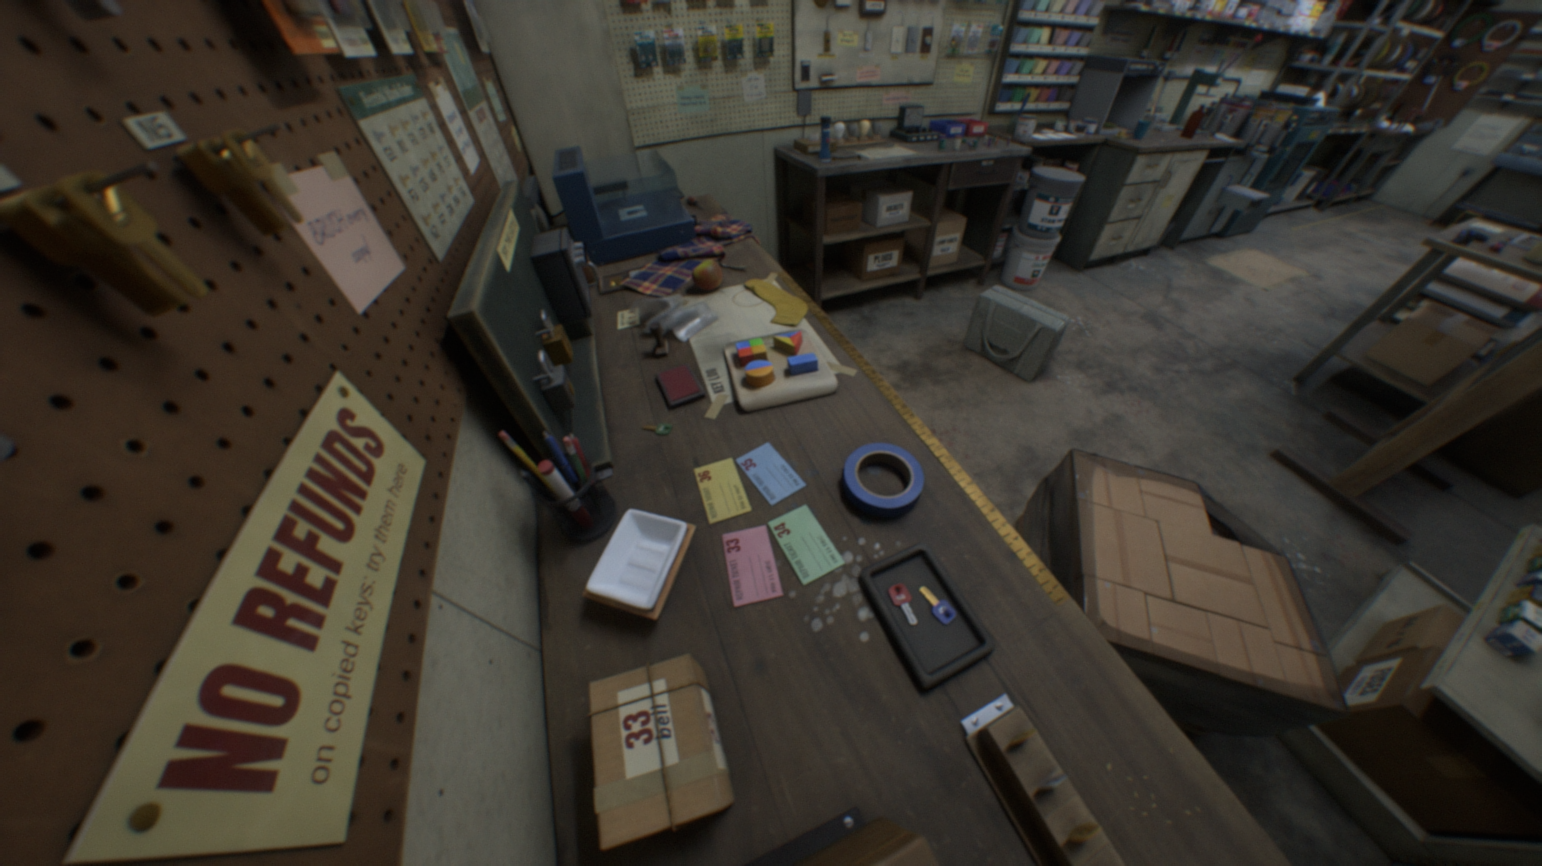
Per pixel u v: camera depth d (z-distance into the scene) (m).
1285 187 3.250
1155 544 0.969
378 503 0.251
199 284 0.142
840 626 0.457
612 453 0.644
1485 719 0.637
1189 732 1.024
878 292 2.742
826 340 0.829
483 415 0.504
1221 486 1.594
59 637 0.095
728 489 0.589
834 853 0.282
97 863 0.086
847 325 2.476
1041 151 2.759
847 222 2.165
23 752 0.081
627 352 0.826
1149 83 2.393
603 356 0.821
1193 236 3.328
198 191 0.176
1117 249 2.909
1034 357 1.991
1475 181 3.754
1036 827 0.315
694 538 0.540
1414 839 0.736
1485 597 0.807
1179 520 1.014
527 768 0.336
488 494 0.455
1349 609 1.206
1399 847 0.763
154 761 0.105
